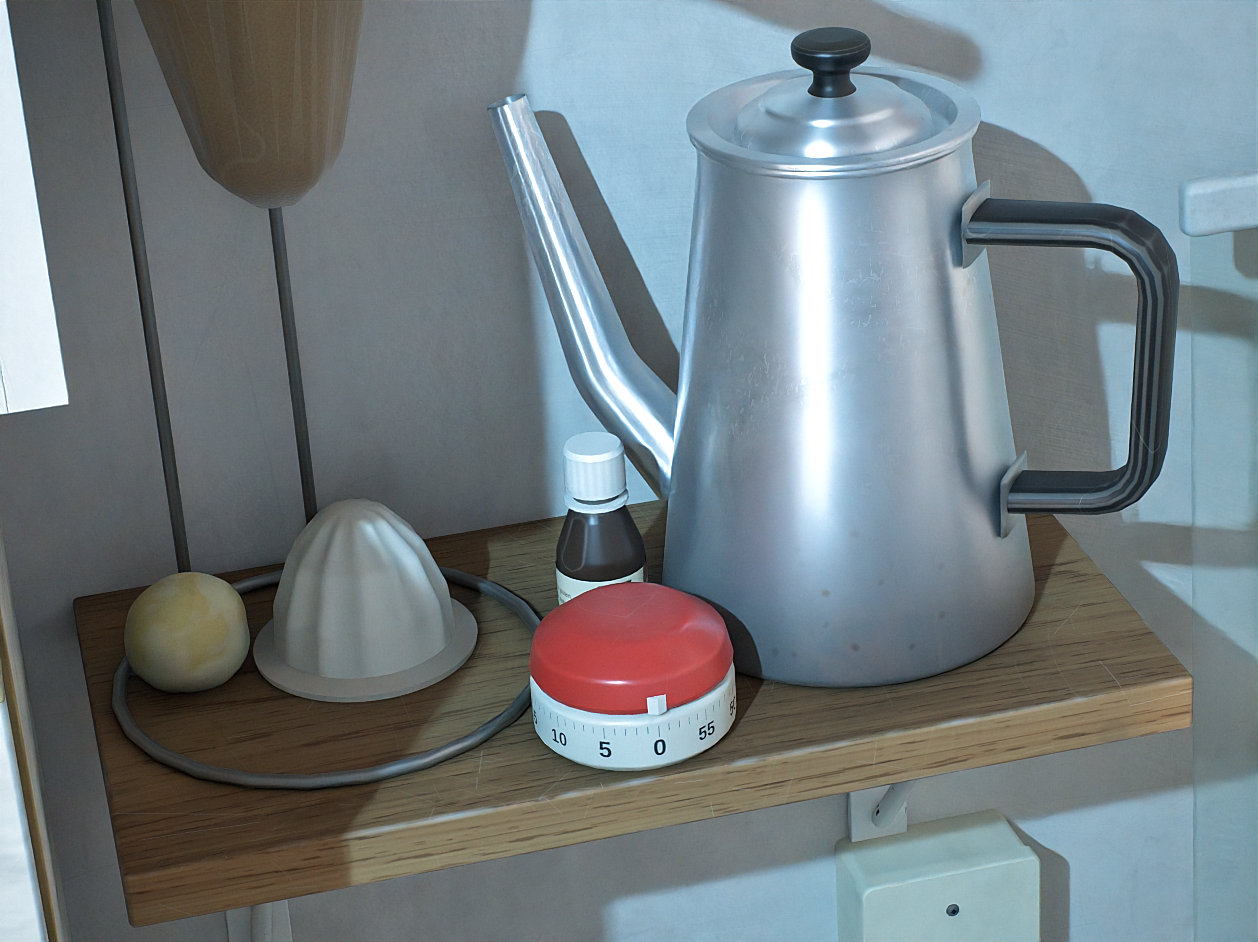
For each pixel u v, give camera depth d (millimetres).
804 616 965
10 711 728
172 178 1012
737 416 955
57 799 1101
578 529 990
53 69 986
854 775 951
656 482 1025
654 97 1042
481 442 1082
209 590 992
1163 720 972
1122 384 1139
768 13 1039
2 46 694
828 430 942
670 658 927
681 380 985
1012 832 1192
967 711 957
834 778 950
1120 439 1149
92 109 995
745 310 941
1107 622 1003
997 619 985
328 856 916
